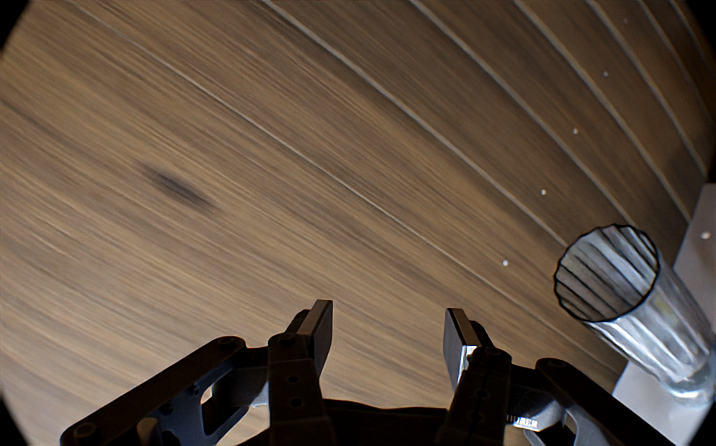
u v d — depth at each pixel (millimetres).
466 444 59
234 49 297
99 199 279
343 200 347
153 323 305
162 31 275
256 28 303
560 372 95
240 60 299
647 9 454
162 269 299
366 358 371
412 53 348
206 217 302
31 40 242
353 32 325
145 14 269
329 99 329
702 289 343
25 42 240
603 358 491
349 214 349
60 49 253
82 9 253
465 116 372
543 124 408
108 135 271
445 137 364
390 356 381
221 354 101
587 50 420
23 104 244
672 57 492
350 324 363
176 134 291
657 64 470
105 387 289
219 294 316
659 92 473
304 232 333
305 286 345
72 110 260
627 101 453
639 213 482
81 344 282
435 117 359
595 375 500
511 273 415
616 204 466
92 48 263
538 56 399
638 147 475
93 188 277
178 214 302
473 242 393
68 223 270
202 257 310
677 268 382
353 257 352
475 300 408
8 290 258
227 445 329
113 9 259
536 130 411
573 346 476
